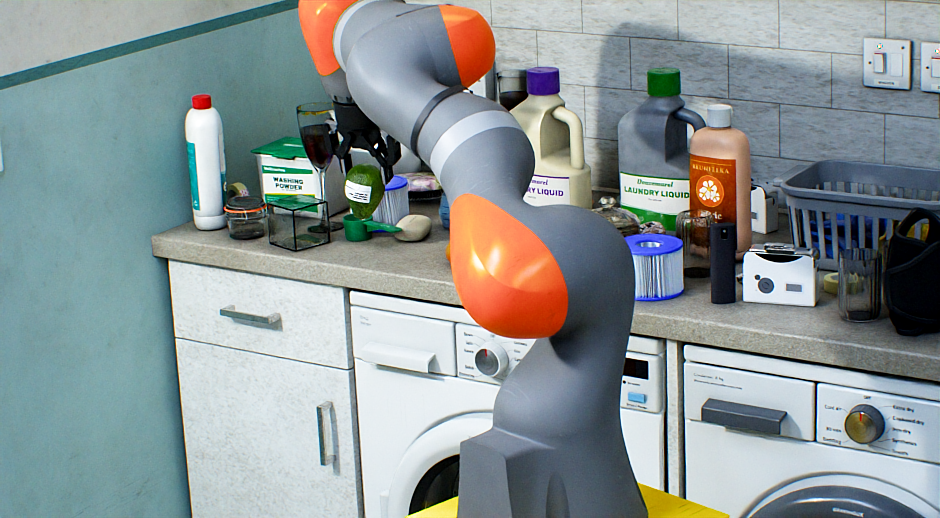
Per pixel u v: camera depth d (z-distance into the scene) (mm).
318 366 3540
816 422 3059
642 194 3503
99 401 3589
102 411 3599
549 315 2592
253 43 3836
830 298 3143
